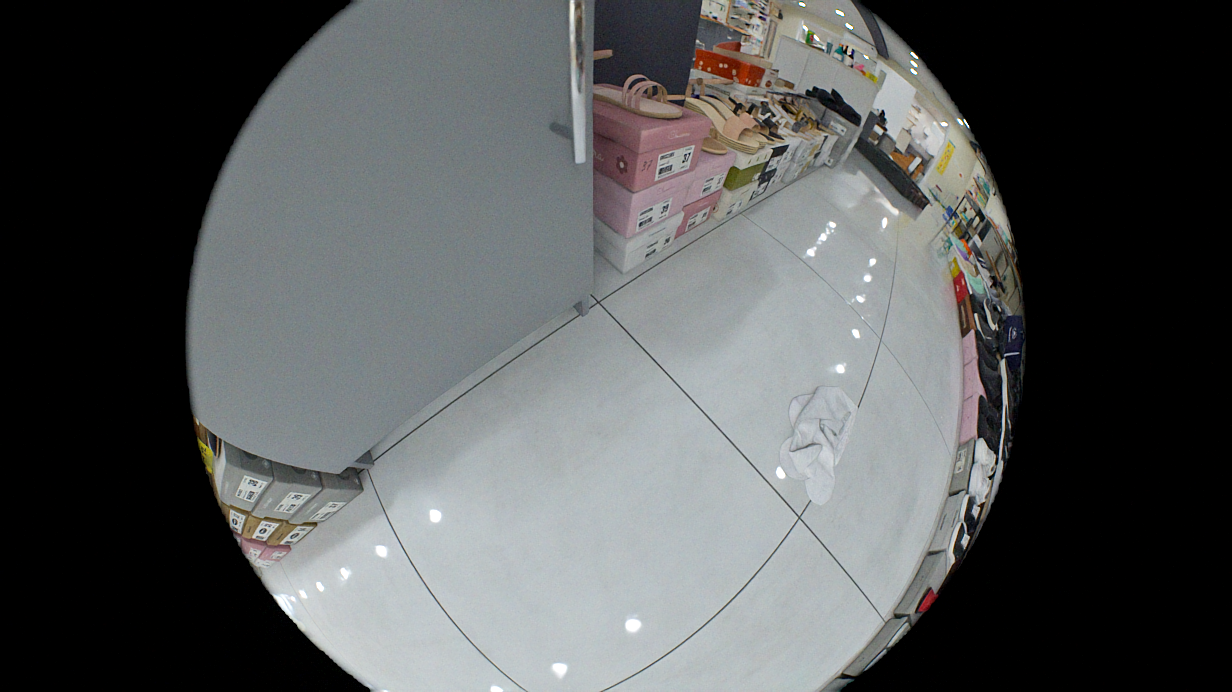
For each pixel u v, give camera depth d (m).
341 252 0.139
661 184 0.425
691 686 0.204
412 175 0.144
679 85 0.684
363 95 0.078
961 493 0.222
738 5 2.040
